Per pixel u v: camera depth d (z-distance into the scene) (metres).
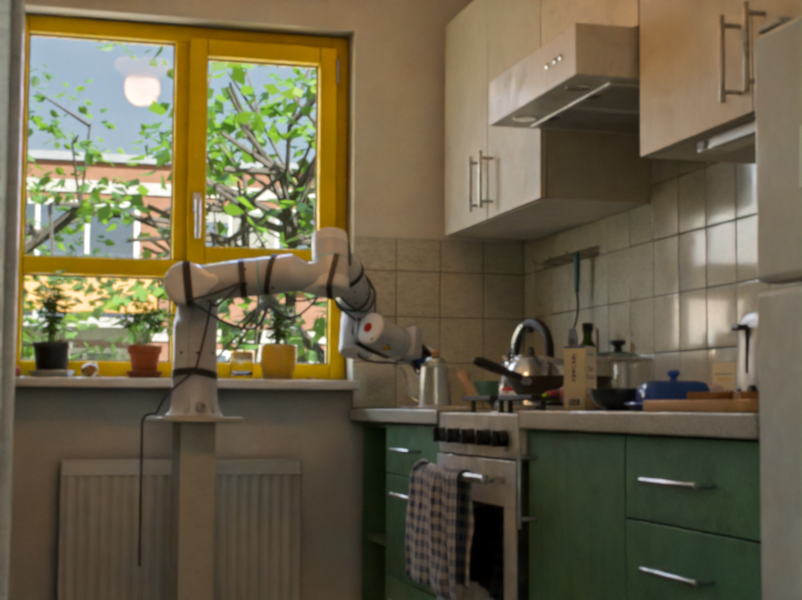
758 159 2.000
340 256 3.810
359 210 4.584
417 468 3.459
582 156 3.727
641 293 3.803
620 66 3.104
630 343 3.862
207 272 3.805
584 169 3.725
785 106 1.931
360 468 4.525
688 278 3.534
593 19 3.365
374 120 4.619
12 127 1.050
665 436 2.381
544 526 2.869
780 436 1.923
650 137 3.037
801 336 1.877
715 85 2.753
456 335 4.633
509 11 3.965
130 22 4.522
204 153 4.528
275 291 3.811
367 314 4.090
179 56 4.555
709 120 2.774
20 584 4.226
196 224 4.458
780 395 1.925
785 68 1.934
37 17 4.446
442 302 4.628
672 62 2.942
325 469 4.495
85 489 4.198
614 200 3.742
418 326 4.601
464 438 3.265
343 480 4.508
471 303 4.654
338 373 4.620
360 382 4.537
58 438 4.285
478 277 4.667
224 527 4.293
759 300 1.987
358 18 4.629
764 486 1.961
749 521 2.059
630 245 3.881
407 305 4.596
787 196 1.920
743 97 2.643
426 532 3.385
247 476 4.322
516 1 3.909
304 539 4.461
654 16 3.033
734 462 2.106
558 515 2.795
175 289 3.804
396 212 4.617
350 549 4.498
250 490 4.326
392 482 4.064
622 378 3.439
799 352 1.880
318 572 4.466
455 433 3.366
